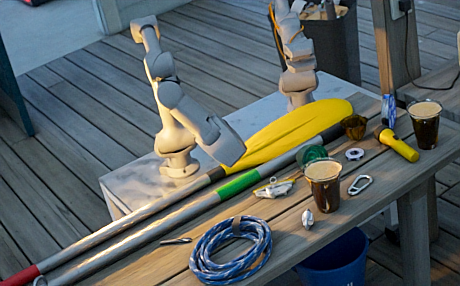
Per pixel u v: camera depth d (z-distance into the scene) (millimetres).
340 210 1818
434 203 2565
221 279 1670
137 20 2011
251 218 1797
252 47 4483
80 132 3956
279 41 3504
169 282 1707
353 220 1785
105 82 4490
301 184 1948
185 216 1889
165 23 5152
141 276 1745
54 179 3574
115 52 4865
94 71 4658
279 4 2354
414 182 1876
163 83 1864
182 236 1853
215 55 4488
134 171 2312
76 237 3112
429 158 1932
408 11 2283
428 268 2072
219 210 1919
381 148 2020
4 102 4272
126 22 5218
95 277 1773
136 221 1922
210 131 1888
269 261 1704
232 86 4074
